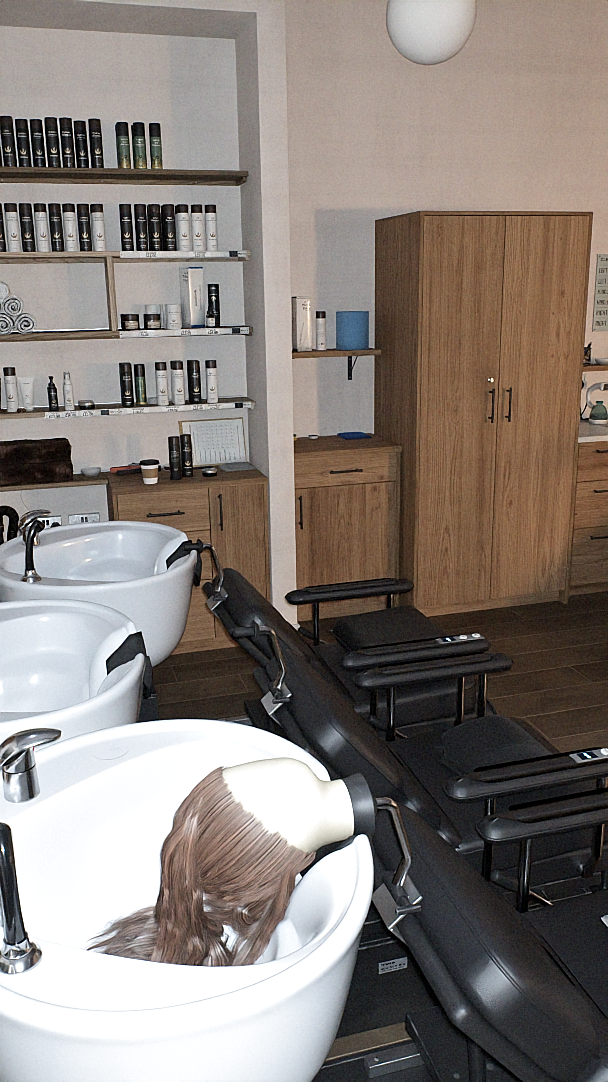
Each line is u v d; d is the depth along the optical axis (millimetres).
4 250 3769
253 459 4394
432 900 1350
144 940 1345
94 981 990
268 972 997
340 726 1881
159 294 4168
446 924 1301
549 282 4342
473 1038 1202
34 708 2060
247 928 1302
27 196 3910
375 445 4513
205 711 3688
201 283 4094
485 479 4518
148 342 4210
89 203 3986
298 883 1243
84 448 4251
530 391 4463
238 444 4417
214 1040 952
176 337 4239
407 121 4531
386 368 4646
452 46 2463
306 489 4424
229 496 4085
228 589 2759
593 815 1795
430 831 1507
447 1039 1695
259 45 3636
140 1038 923
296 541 4479
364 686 2419
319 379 4745
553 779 1940
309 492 4432
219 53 3979
